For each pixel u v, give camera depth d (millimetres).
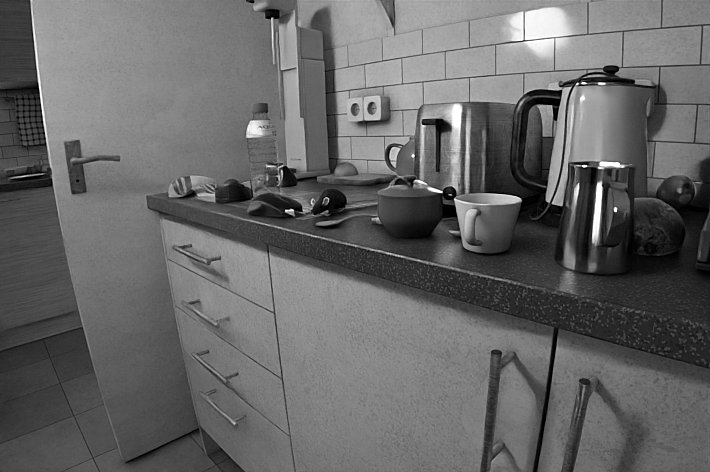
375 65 1260
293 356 793
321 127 1364
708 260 399
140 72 1174
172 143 1288
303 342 757
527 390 458
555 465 449
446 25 1066
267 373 886
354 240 582
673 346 317
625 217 362
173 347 1393
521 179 672
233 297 921
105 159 1096
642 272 420
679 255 471
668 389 351
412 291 549
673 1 710
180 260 1110
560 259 448
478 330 489
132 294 1266
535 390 451
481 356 493
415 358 570
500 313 464
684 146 758
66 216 1093
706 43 690
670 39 731
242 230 766
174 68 1247
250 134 845
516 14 933
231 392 1060
